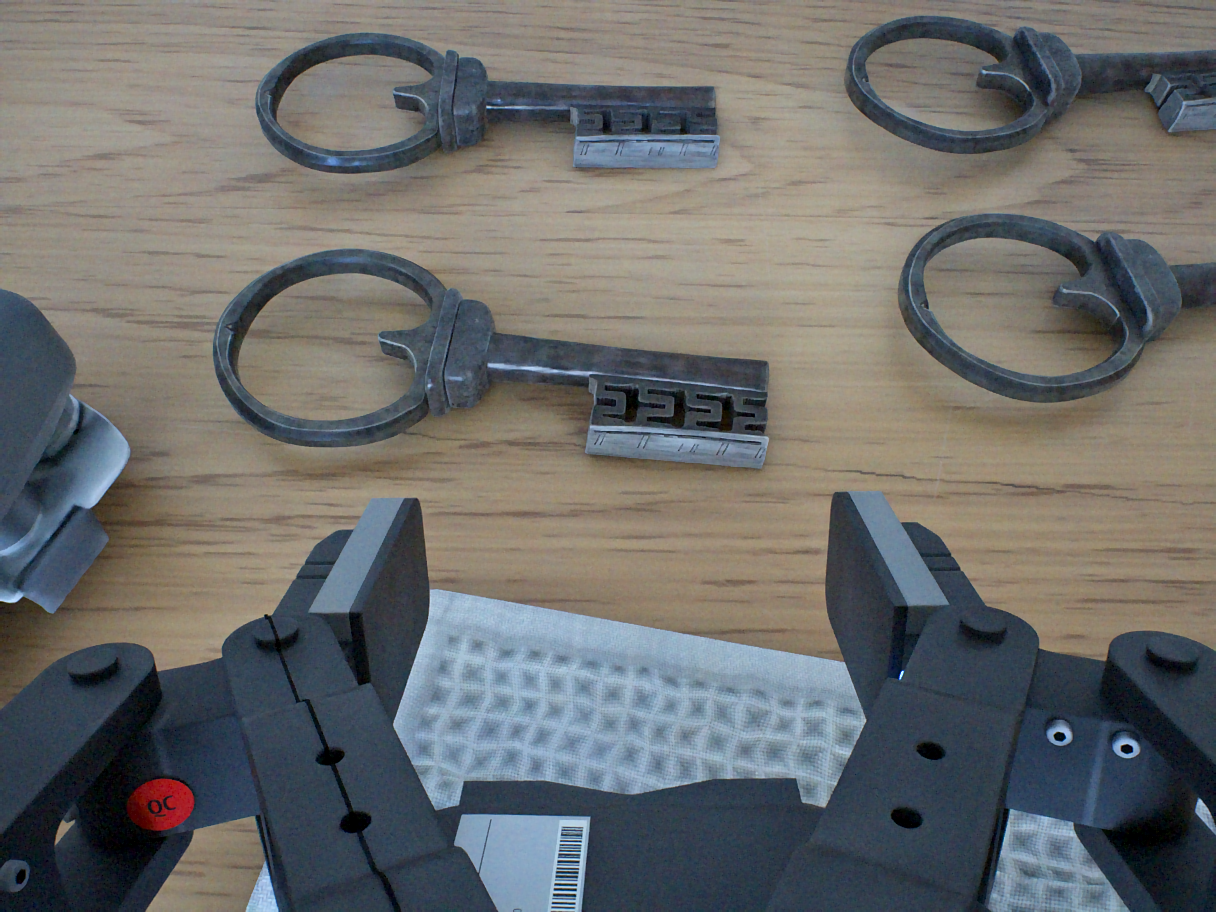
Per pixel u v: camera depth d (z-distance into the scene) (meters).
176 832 0.110
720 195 0.266
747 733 0.184
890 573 0.125
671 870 0.080
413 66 0.298
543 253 0.256
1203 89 0.277
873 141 0.277
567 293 0.248
